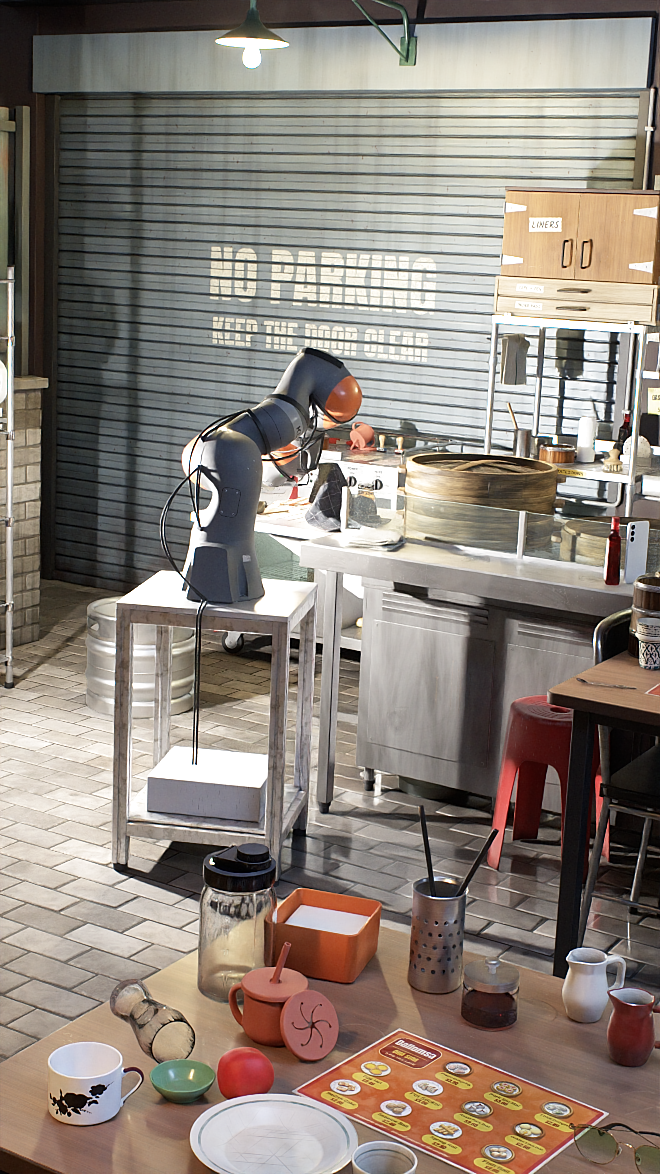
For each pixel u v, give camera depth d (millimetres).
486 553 4645
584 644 4682
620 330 5753
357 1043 2000
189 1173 1708
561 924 3672
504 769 4556
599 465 6050
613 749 4684
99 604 6021
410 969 2157
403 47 6487
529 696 4669
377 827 4872
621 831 4933
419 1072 1935
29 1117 1801
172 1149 1751
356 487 6300
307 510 5252
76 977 3812
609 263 5748
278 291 7123
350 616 6612
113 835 4431
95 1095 1781
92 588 7902
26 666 6466
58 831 4723
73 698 6055
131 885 4361
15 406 6531
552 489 4803
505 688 4837
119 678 4338
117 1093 1806
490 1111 1855
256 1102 1820
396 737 5062
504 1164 1749
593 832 4911
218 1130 1770
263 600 4396
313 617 4630
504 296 5982
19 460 6595
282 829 4427
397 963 2226
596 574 4434
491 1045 2010
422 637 4958
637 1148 1728
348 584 5106
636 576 4346
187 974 2164
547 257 5865
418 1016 2077
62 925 4093
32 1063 1917
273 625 4236
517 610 4652
